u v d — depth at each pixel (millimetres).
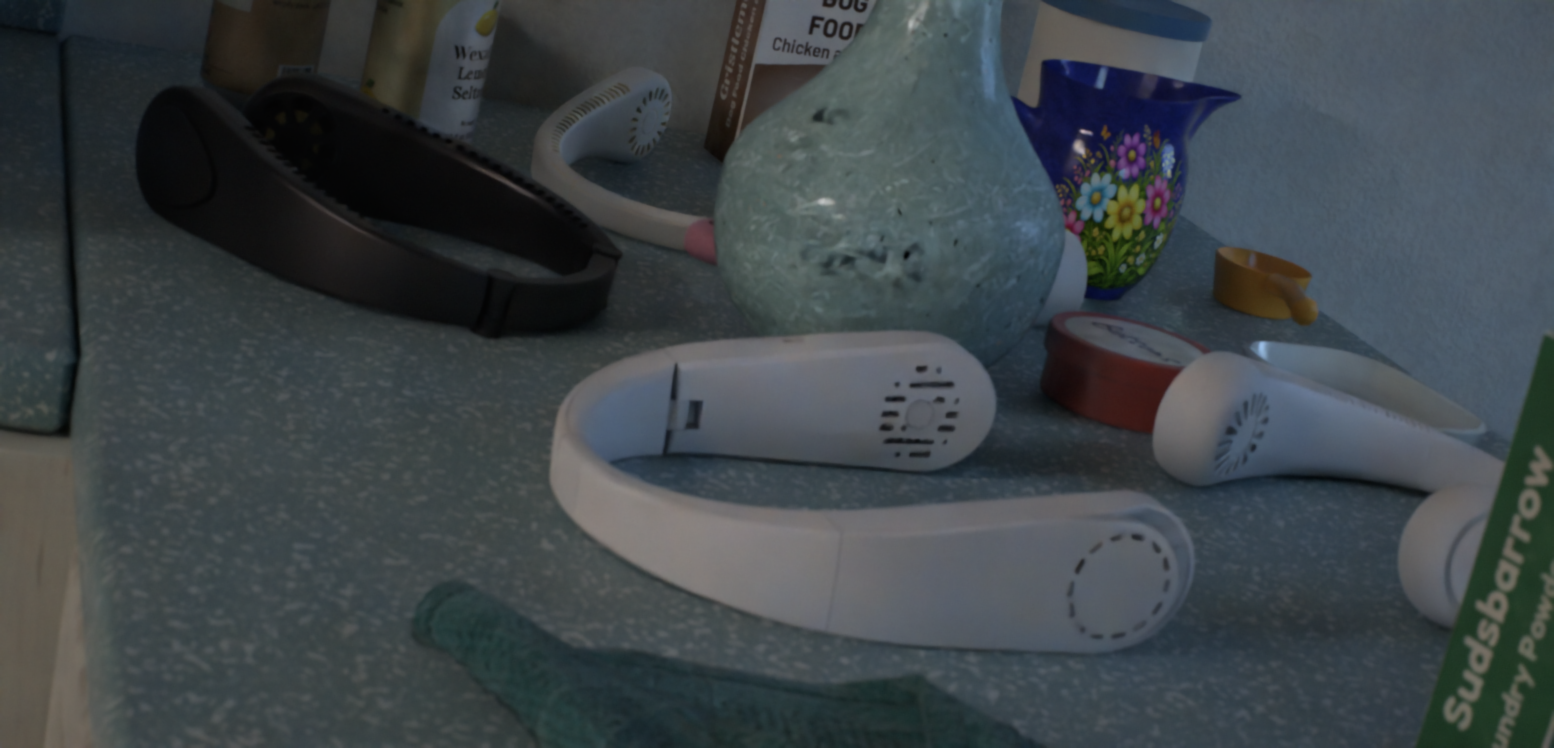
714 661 880
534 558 933
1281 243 1876
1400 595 1111
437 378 1105
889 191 1158
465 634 807
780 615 923
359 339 1133
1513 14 1866
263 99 1307
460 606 818
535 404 1101
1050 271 1205
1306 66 1837
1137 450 1235
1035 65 1650
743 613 927
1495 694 850
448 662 830
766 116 1216
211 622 817
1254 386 1178
